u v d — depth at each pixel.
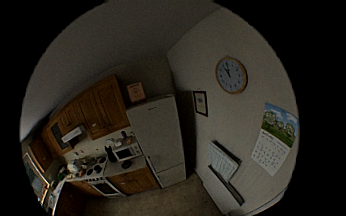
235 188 0.588
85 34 0.148
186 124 1.603
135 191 1.492
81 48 0.262
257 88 0.242
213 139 0.932
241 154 0.525
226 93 0.535
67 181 0.973
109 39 0.364
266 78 0.141
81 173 1.110
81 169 1.239
